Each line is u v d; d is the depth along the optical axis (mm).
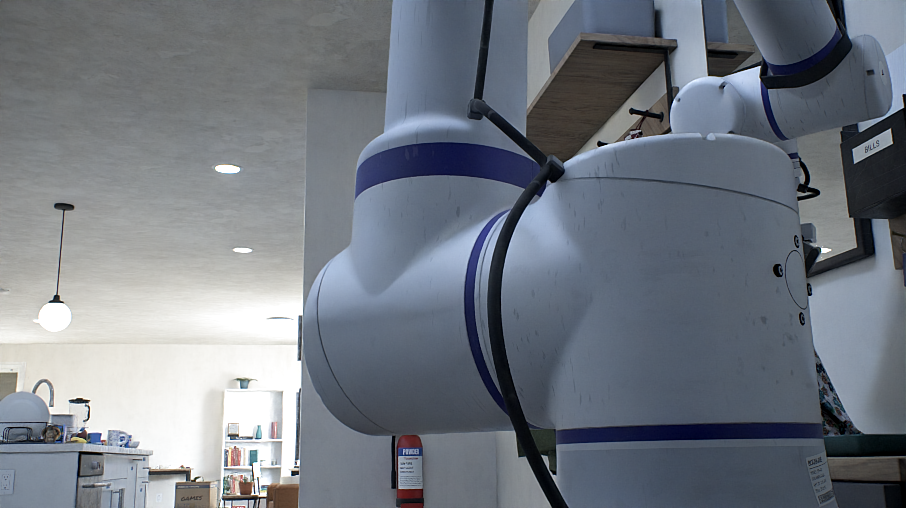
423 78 688
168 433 12047
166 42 3518
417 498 3534
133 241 6629
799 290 513
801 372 496
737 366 477
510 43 710
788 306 500
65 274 7721
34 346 11979
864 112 1036
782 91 1068
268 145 4678
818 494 480
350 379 647
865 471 808
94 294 8642
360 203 676
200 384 12267
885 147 1223
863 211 1268
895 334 1315
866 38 1030
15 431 4427
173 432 12061
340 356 648
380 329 621
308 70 3792
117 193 5455
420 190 637
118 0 3194
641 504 470
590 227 522
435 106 677
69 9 3251
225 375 12355
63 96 4013
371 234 651
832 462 857
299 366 12570
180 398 12177
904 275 1251
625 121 2397
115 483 5254
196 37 3481
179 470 11692
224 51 3604
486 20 657
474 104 596
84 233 6376
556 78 2241
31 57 3625
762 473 466
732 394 473
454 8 700
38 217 5946
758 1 969
